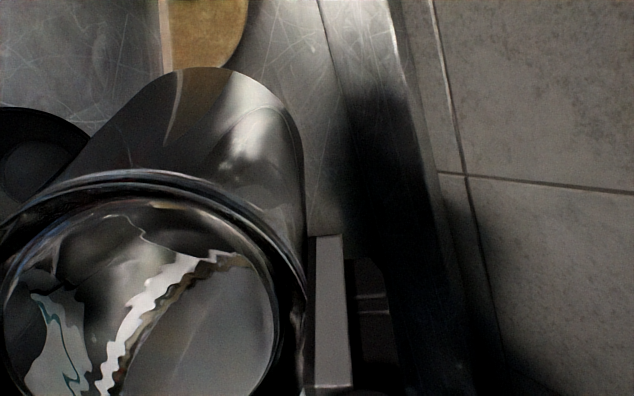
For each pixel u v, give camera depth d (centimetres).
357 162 49.1
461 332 45.4
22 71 35.2
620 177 28.4
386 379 6.7
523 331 41.4
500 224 38.6
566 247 33.8
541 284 37.3
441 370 51.7
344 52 43.8
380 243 52.0
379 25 38.0
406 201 44.4
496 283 41.9
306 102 45.5
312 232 48.0
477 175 38.9
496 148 35.8
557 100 29.9
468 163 39.0
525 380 43.9
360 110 45.2
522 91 31.9
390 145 43.1
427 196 41.3
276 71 43.7
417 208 43.3
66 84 36.5
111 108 38.1
